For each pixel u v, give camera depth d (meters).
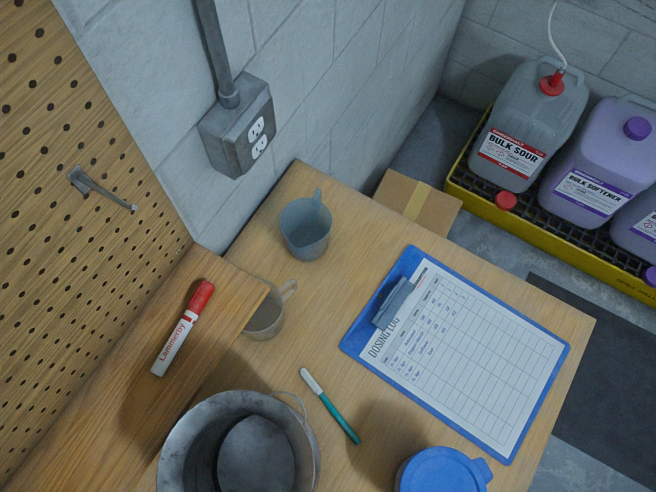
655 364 1.716
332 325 0.840
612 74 1.647
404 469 0.638
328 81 0.930
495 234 1.902
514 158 1.648
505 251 1.876
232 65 0.611
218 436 0.745
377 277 0.874
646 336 1.758
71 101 0.390
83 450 0.607
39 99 0.363
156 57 0.484
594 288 1.828
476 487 0.633
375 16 0.979
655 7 1.411
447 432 0.780
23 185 0.390
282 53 0.711
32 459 0.602
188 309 0.657
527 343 0.832
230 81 0.577
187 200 0.682
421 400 0.794
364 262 0.885
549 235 1.756
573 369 0.821
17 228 0.407
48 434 0.612
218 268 0.699
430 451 0.646
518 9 1.638
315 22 0.756
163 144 0.567
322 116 0.999
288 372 0.809
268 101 0.635
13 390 0.512
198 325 0.668
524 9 1.627
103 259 0.536
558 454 1.610
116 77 0.451
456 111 2.116
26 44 0.333
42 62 0.350
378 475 0.754
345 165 1.370
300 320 0.842
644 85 1.619
